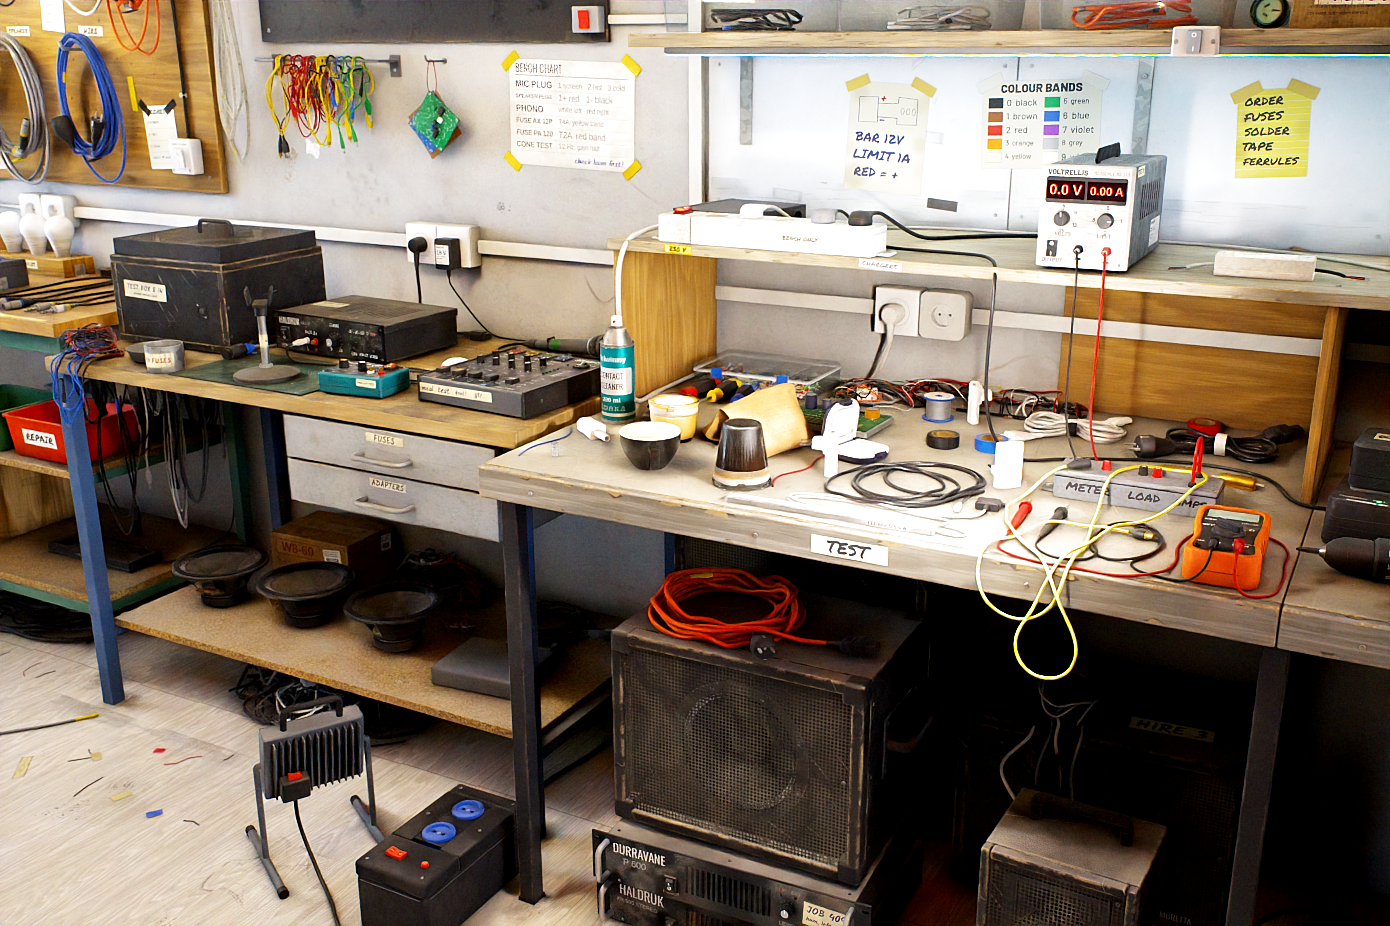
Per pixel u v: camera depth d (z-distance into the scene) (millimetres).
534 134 2778
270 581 2957
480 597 3058
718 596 2267
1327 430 1991
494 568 3154
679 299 2531
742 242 2201
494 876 2335
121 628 3026
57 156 3472
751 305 2643
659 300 2465
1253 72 2104
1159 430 2249
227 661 3245
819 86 2448
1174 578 1636
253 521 3514
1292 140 2102
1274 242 2154
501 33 2737
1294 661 2274
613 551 2971
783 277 2594
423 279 3024
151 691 3098
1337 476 2011
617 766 2207
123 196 3421
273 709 3012
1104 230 1934
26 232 3458
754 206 2201
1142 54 1935
